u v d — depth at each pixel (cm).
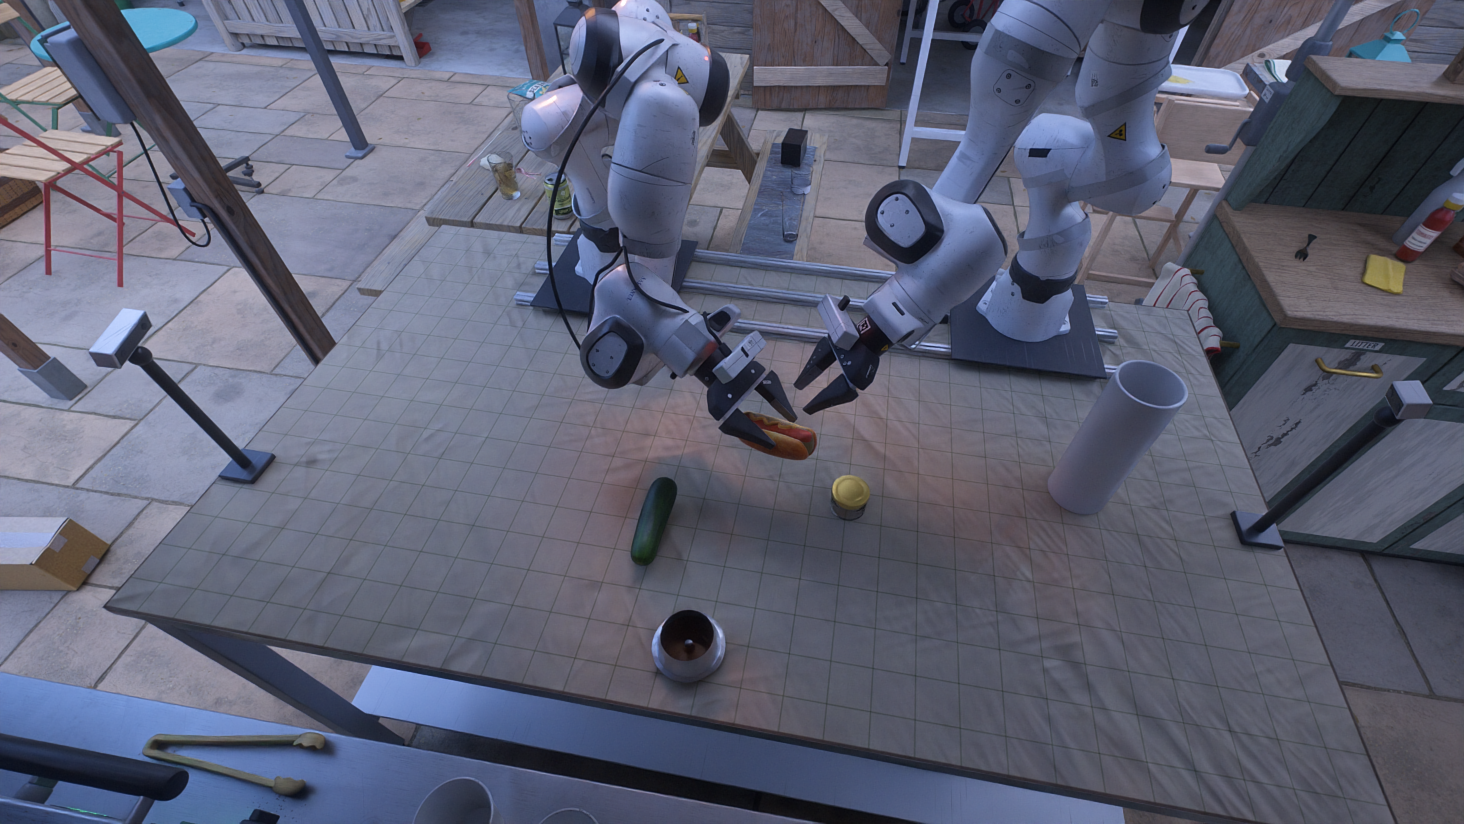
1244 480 110.2
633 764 139.7
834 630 91.8
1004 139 82.9
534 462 110.3
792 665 88.5
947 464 111.4
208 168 153.9
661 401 120.0
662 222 85.0
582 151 112.7
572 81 112.9
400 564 97.4
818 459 111.7
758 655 89.3
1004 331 129.2
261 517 102.4
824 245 308.8
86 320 265.8
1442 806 158.0
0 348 218.4
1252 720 84.7
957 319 132.5
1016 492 107.8
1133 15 76.6
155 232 307.1
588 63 80.9
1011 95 76.3
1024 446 114.3
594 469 109.5
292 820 74.6
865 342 85.3
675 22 243.1
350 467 109.0
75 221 312.0
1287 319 138.1
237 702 169.3
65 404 235.9
